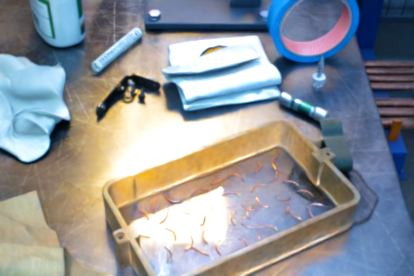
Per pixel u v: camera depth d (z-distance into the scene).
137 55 0.742
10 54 0.742
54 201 0.580
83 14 0.750
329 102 0.682
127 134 0.645
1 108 0.648
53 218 0.565
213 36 0.771
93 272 0.521
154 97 0.687
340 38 0.721
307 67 0.727
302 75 0.716
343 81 0.709
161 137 0.642
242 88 0.674
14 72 0.665
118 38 0.767
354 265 0.530
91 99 0.684
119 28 0.782
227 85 0.667
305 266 0.529
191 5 0.802
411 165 1.766
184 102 0.675
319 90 0.697
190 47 0.723
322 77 0.688
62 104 0.666
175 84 0.703
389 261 0.533
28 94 0.650
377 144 0.636
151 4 0.804
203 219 0.560
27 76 0.653
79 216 0.567
